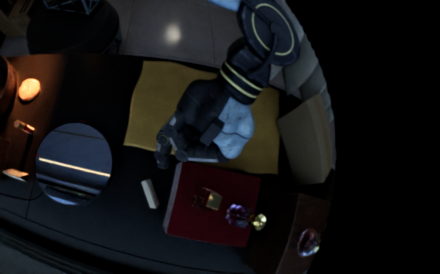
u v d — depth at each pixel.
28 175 0.567
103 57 0.554
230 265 0.357
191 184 0.359
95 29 0.879
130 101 0.508
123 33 1.162
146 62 0.507
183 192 0.362
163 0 1.111
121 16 1.190
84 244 0.484
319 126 0.181
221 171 0.342
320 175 0.180
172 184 0.443
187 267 0.396
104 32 0.897
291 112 0.282
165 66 0.490
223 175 0.340
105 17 0.875
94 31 0.878
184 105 0.227
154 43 1.084
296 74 0.259
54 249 0.484
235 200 0.323
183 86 0.468
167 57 1.045
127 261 0.444
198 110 0.211
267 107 0.380
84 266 0.439
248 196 0.313
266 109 0.380
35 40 0.989
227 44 0.929
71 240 0.497
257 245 0.318
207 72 0.450
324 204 0.147
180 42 1.032
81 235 0.491
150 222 0.444
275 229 0.265
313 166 0.216
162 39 1.072
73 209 0.509
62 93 0.576
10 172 0.551
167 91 0.480
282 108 0.360
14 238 0.511
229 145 0.194
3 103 0.584
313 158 0.214
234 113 0.177
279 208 0.273
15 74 0.614
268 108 0.378
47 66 0.613
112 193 0.485
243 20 0.107
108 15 0.876
